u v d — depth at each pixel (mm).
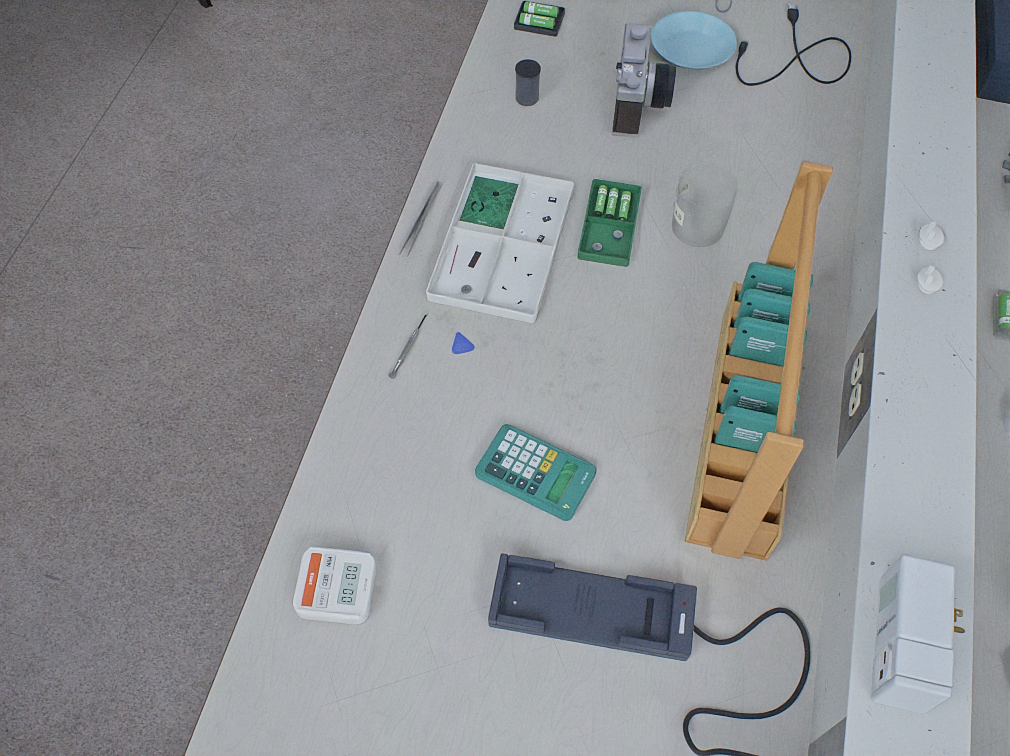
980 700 920
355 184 2259
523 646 946
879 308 1007
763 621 959
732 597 972
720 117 1315
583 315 1147
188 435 1921
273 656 940
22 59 2479
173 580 1768
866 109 1318
